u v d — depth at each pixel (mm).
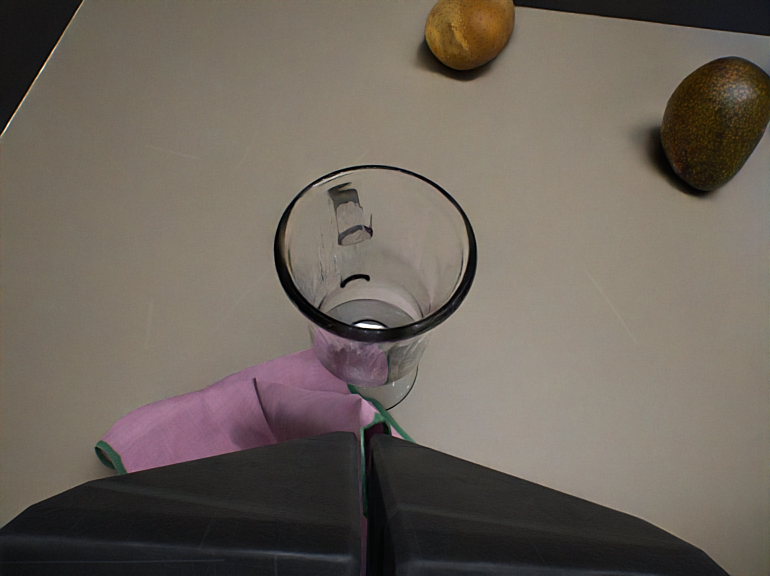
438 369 309
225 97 405
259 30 447
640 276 352
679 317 338
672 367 321
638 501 281
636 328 332
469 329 323
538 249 356
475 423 295
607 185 389
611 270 352
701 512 280
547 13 488
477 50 398
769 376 323
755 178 404
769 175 407
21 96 386
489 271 345
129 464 246
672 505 281
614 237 366
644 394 311
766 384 320
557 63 454
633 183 392
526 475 283
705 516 280
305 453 68
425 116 411
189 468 53
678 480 288
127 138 378
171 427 264
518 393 306
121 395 288
